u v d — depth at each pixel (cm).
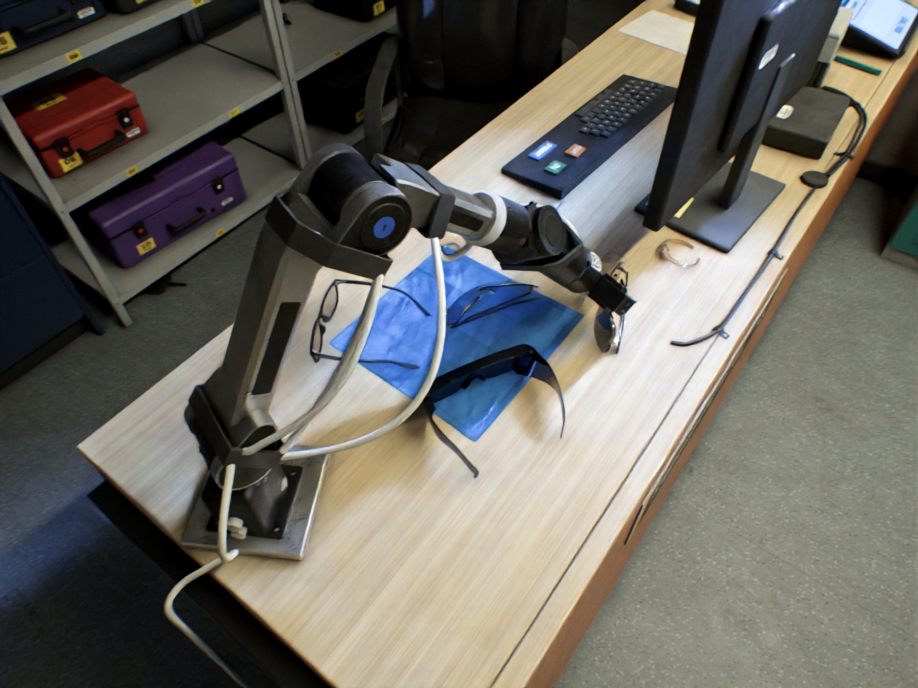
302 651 66.3
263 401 62.8
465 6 194.9
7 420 197.4
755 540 166.7
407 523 75.0
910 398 193.5
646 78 138.9
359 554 72.8
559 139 122.6
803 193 112.2
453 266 102.6
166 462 81.1
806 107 122.1
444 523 74.9
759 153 120.1
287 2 269.3
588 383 87.2
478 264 102.8
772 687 144.8
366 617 68.3
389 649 66.2
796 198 111.3
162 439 83.3
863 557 163.1
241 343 59.8
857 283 224.8
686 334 92.3
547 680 104.5
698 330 92.7
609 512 75.2
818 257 233.7
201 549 73.4
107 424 85.1
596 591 102.0
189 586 75.0
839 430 187.1
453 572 71.2
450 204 60.2
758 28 78.3
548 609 68.4
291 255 53.4
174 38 244.8
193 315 223.7
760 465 180.5
